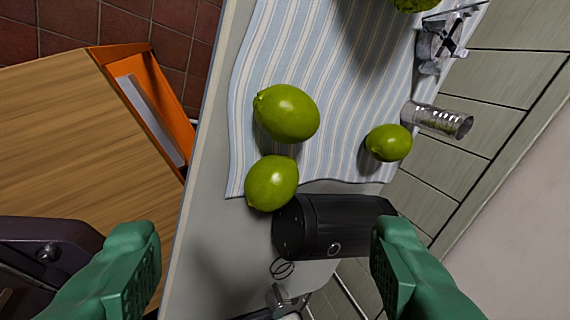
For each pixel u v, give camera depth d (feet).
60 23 2.314
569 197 0.970
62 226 1.004
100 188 1.056
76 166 0.970
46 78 0.801
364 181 1.242
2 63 2.257
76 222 1.056
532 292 1.024
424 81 1.079
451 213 1.327
